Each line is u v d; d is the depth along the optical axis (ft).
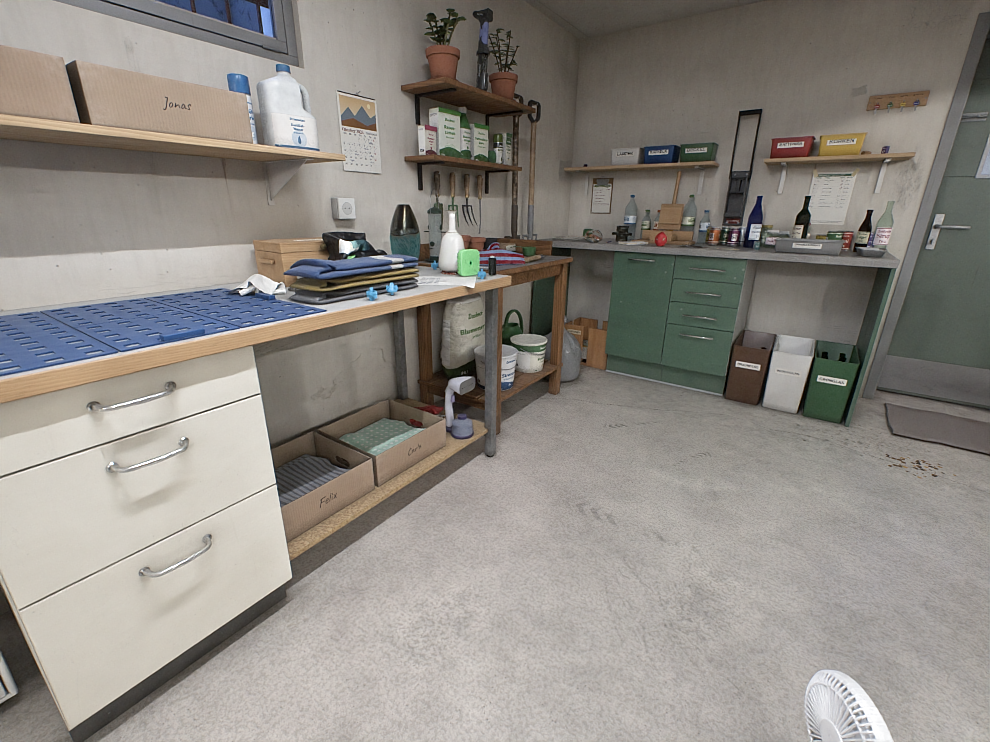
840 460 7.074
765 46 8.894
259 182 5.430
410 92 6.946
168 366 3.072
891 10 7.806
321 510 4.801
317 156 4.895
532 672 3.796
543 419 8.348
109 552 3.004
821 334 9.600
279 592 4.427
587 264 12.210
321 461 5.612
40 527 2.686
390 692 3.629
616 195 11.293
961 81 7.546
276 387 6.140
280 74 4.818
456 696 3.604
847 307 9.227
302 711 3.486
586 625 4.229
